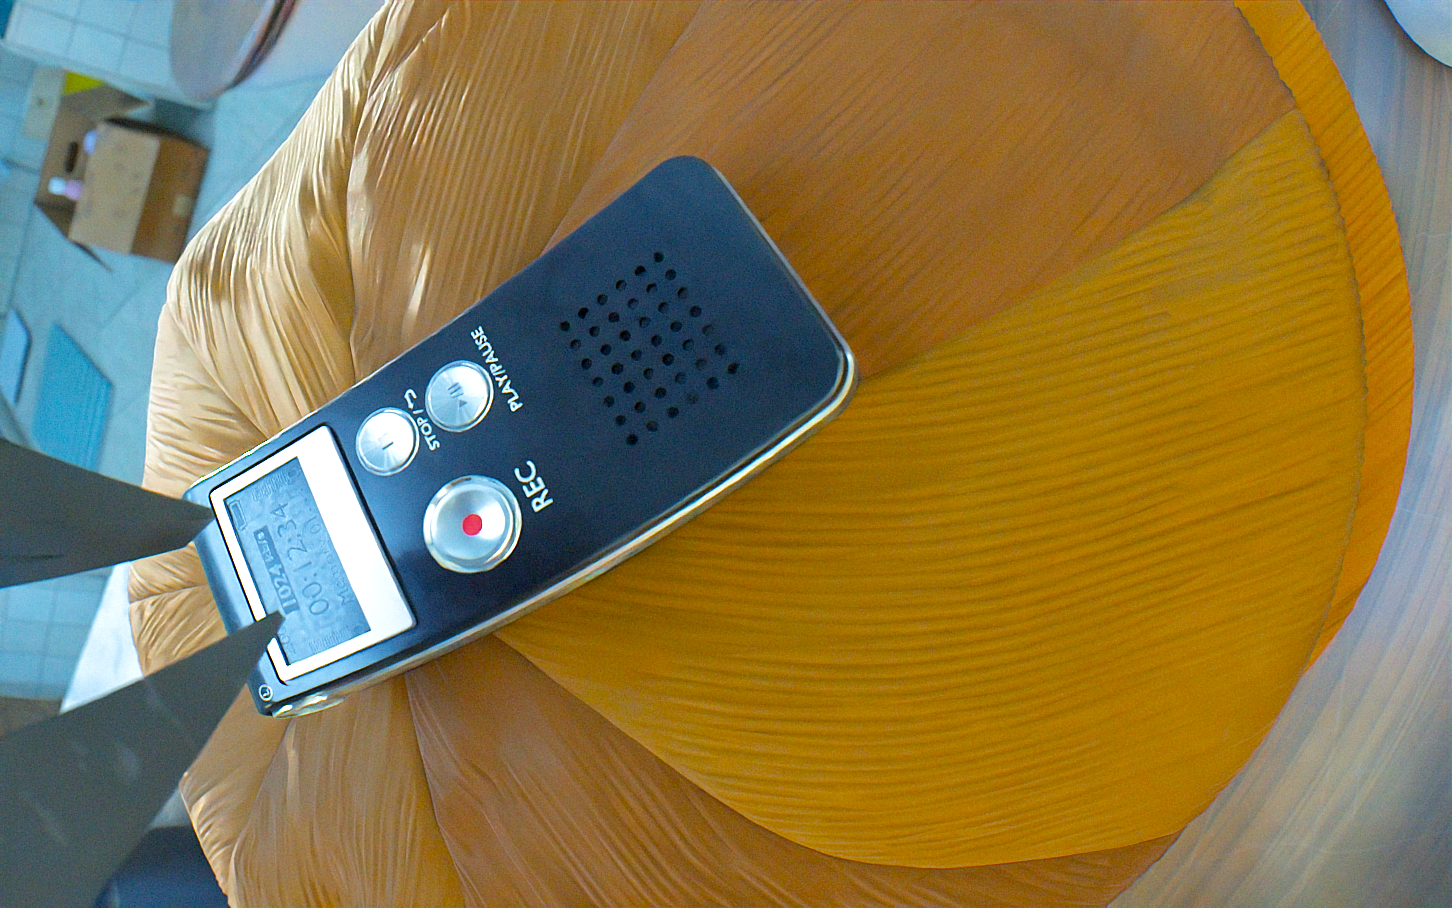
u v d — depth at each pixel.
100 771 0.055
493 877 0.090
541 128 0.152
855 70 0.125
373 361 0.148
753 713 0.084
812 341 0.095
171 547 0.099
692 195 0.113
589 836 0.085
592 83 0.153
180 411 0.189
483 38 0.176
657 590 0.100
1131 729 0.053
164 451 0.191
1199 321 0.077
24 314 3.303
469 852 0.095
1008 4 0.121
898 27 0.126
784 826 0.073
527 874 0.087
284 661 0.106
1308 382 0.060
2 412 3.141
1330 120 0.080
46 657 2.088
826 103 0.125
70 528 0.081
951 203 0.107
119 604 0.572
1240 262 0.076
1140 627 0.061
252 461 0.128
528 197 0.146
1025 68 0.111
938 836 0.060
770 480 0.101
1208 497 0.064
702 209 0.111
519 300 0.119
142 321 2.420
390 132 0.176
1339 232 0.066
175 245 2.322
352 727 0.117
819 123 0.124
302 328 0.166
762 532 0.097
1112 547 0.070
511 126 0.156
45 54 2.188
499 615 0.100
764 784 0.078
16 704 1.845
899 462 0.093
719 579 0.096
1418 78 0.072
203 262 0.213
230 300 0.191
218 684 0.073
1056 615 0.069
